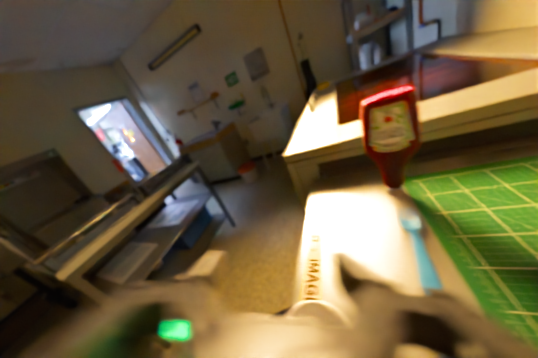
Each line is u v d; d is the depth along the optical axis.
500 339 0.051
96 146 3.139
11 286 2.183
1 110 2.332
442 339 0.066
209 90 3.060
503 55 0.505
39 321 2.168
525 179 0.296
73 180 2.624
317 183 0.531
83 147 2.985
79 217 2.381
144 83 3.546
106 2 2.052
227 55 2.774
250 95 2.998
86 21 2.223
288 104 2.880
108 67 3.512
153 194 1.371
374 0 1.981
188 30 2.680
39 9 1.799
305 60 2.480
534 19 0.596
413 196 0.357
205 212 2.020
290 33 2.377
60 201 2.631
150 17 2.728
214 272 0.111
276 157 3.428
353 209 0.395
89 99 3.163
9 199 2.253
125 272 1.333
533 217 0.250
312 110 0.855
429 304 0.069
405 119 0.290
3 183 2.234
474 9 0.829
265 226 1.919
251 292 1.362
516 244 0.234
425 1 1.215
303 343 0.052
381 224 0.338
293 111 2.915
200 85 3.188
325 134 0.550
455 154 0.417
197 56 2.929
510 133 0.353
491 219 0.269
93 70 3.287
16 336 1.705
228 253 1.809
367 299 0.062
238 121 3.335
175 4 2.623
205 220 2.000
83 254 0.965
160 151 4.219
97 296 0.993
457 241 0.263
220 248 1.922
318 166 0.528
